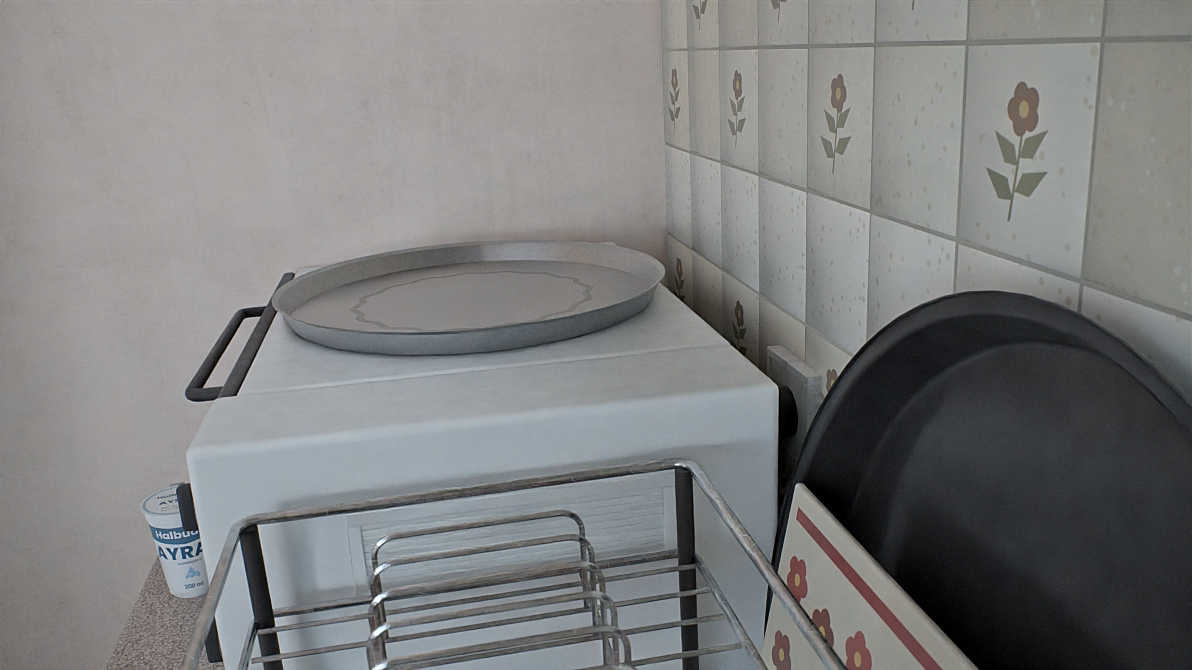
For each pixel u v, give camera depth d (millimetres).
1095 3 387
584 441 589
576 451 590
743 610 643
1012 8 441
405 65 1010
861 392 547
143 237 1006
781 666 580
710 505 617
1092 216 402
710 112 899
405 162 1036
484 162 1052
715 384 610
